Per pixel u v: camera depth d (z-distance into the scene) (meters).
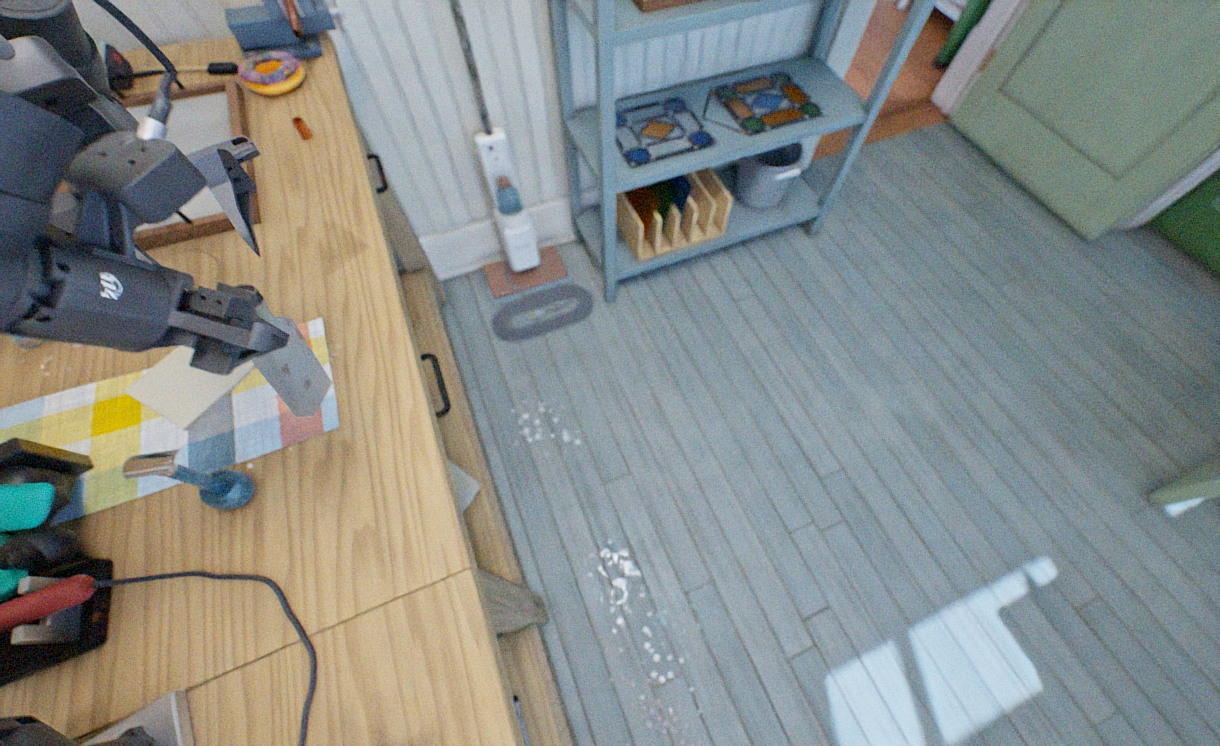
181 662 0.492
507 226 1.518
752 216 1.797
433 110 1.318
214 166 0.395
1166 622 1.322
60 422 0.604
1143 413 1.611
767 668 1.243
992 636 1.292
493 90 1.338
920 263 1.894
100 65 0.385
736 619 1.294
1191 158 1.630
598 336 1.700
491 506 1.220
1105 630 1.308
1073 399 1.630
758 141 1.414
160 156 0.287
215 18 1.008
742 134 1.427
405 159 1.399
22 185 0.230
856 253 1.911
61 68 0.318
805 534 1.402
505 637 1.085
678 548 1.375
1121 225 1.962
